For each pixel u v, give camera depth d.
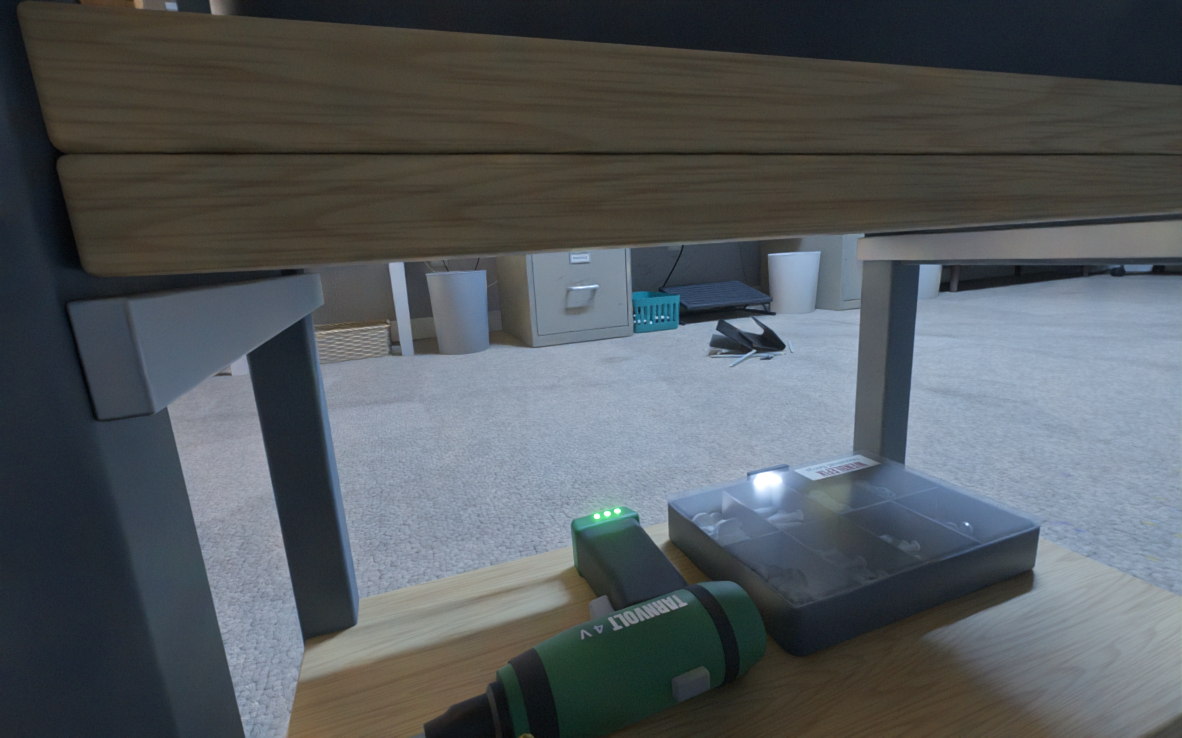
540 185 0.100
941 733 0.237
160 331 0.090
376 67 0.087
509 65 0.094
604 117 0.101
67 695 0.085
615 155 0.104
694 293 2.227
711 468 0.748
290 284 0.216
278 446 0.298
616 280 1.862
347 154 0.089
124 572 0.085
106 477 0.083
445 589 0.363
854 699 0.257
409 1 0.111
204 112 0.080
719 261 2.623
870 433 0.473
